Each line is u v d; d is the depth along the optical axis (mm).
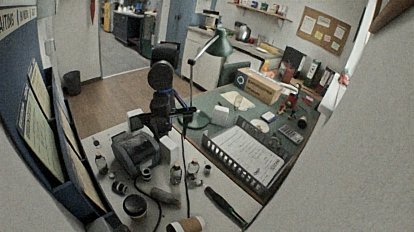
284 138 900
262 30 2116
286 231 150
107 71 2688
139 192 522
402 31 76
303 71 1938
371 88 150
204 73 2424
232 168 659
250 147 774
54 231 111
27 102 166
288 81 1559
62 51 1691
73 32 1670
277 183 655
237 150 744
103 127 1678
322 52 1666
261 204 575
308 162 370
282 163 733
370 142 93
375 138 87
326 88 1463
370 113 122
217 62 2191
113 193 492
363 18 825
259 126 930
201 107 979
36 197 112
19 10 126
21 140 118
